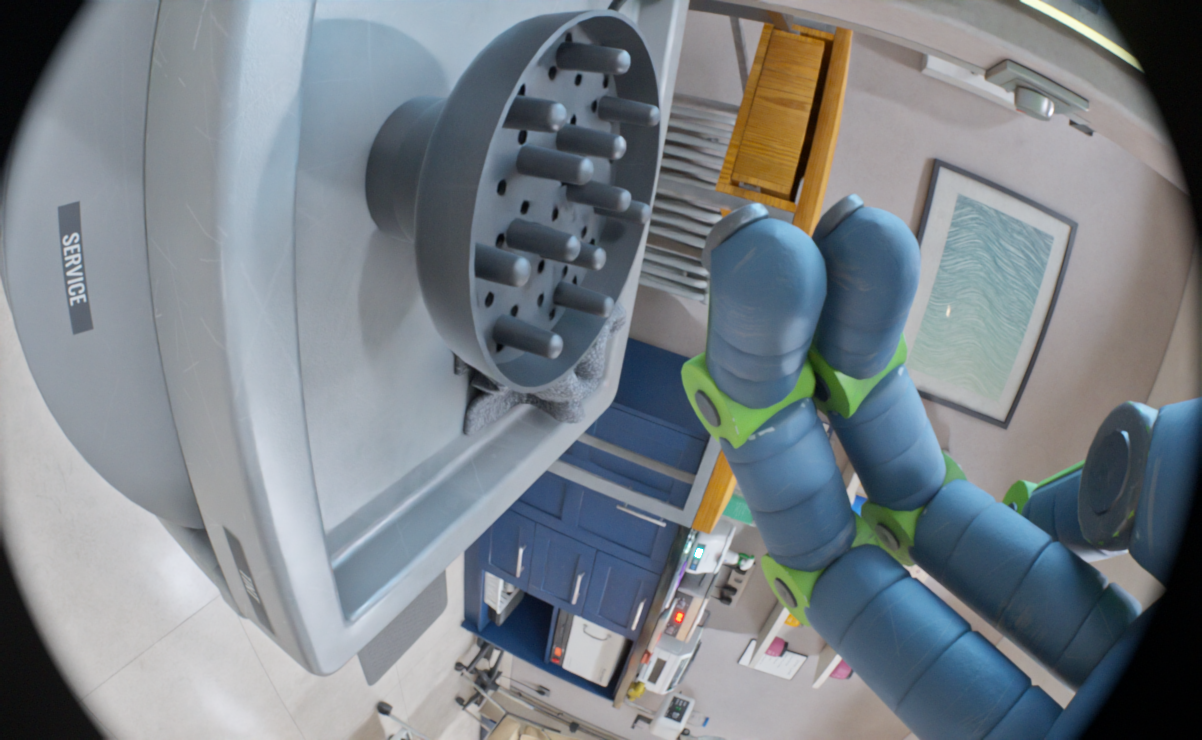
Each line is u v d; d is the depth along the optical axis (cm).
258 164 11.4
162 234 12.5
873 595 7.1
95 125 12.4
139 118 13.8
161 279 13.2
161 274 13.1
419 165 16.6
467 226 12.9
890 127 153.4
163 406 19.0
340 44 14.8
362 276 20.1
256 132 10.9
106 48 11.2
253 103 10.5
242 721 120.1
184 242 11.8
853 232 6.0
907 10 29.4
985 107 134.8
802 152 142.2
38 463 58.1
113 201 14.3
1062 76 25.0
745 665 252.6
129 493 18.4
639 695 224.1
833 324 6.9
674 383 190.3
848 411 7.8
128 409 17.6
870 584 7.3
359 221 19.0
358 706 185.4
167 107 10.7
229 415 13.4
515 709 337.4
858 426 7.9
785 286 5.7
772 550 8.4
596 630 218.8
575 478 101.4
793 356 6.5
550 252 17.2
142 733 79.8
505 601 251.0
